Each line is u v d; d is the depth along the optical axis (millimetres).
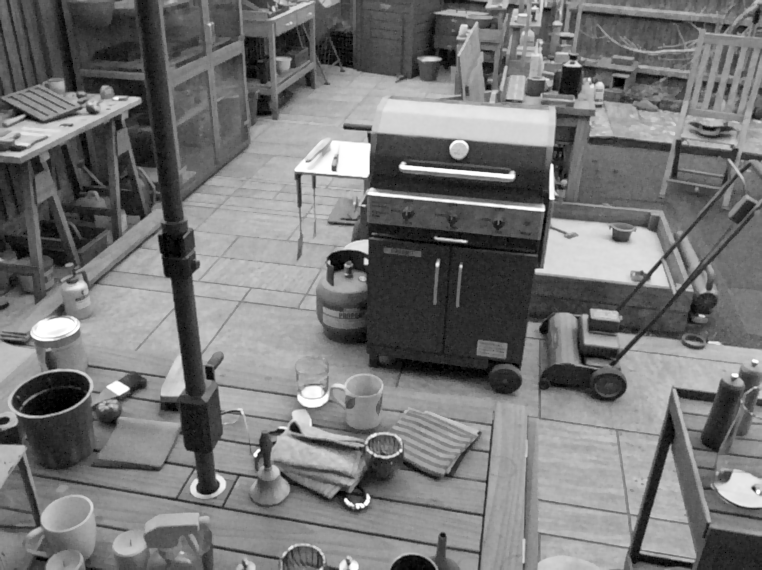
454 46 8103
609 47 7772
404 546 1351
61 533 1232
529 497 1513
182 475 1502
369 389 1668
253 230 4376
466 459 1565
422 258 2786
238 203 4752
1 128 3502
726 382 1458
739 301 3751
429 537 1371
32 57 4106
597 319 3021
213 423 1384
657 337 3428
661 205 4933
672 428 1711
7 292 3636
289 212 4637
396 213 2688
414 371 3110
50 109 3679
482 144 2568
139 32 1031
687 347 3328
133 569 1219
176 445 1582
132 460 1526
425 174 2572
